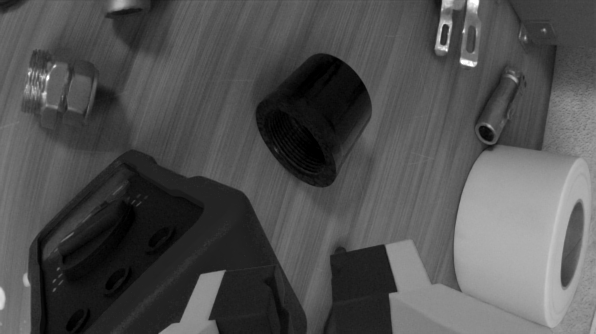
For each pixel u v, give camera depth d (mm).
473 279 404
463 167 407
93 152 180
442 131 375
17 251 152
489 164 406
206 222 93
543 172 364
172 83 206
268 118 235
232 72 231
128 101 190
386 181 332
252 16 233
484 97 421
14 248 151
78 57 166
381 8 304
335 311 60
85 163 177
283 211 269
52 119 145
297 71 231
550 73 553
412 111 343
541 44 521
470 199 400
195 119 219
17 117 146
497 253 373
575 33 433
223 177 236
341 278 65
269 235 264
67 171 170
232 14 224
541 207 347
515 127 481
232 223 92
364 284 63
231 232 91
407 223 357
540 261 340
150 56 195
